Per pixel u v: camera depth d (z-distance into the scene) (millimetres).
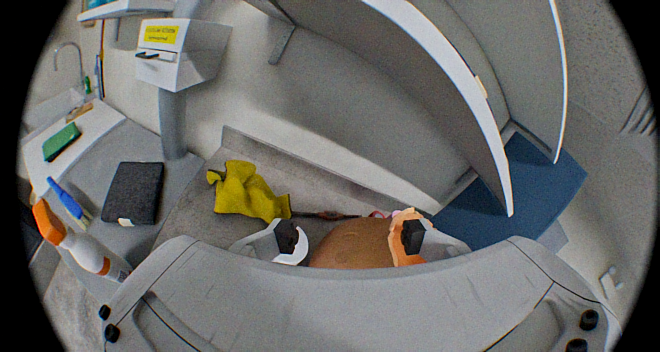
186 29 91
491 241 434
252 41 254
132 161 183
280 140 461
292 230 92
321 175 542
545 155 231
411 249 79
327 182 565
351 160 527
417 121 436
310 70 333
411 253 80
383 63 240
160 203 223
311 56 308
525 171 351
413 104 399
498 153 157
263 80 334
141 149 225
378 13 71
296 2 102
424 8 197
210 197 307
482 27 151
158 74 120
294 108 399
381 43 139
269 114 402
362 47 210
